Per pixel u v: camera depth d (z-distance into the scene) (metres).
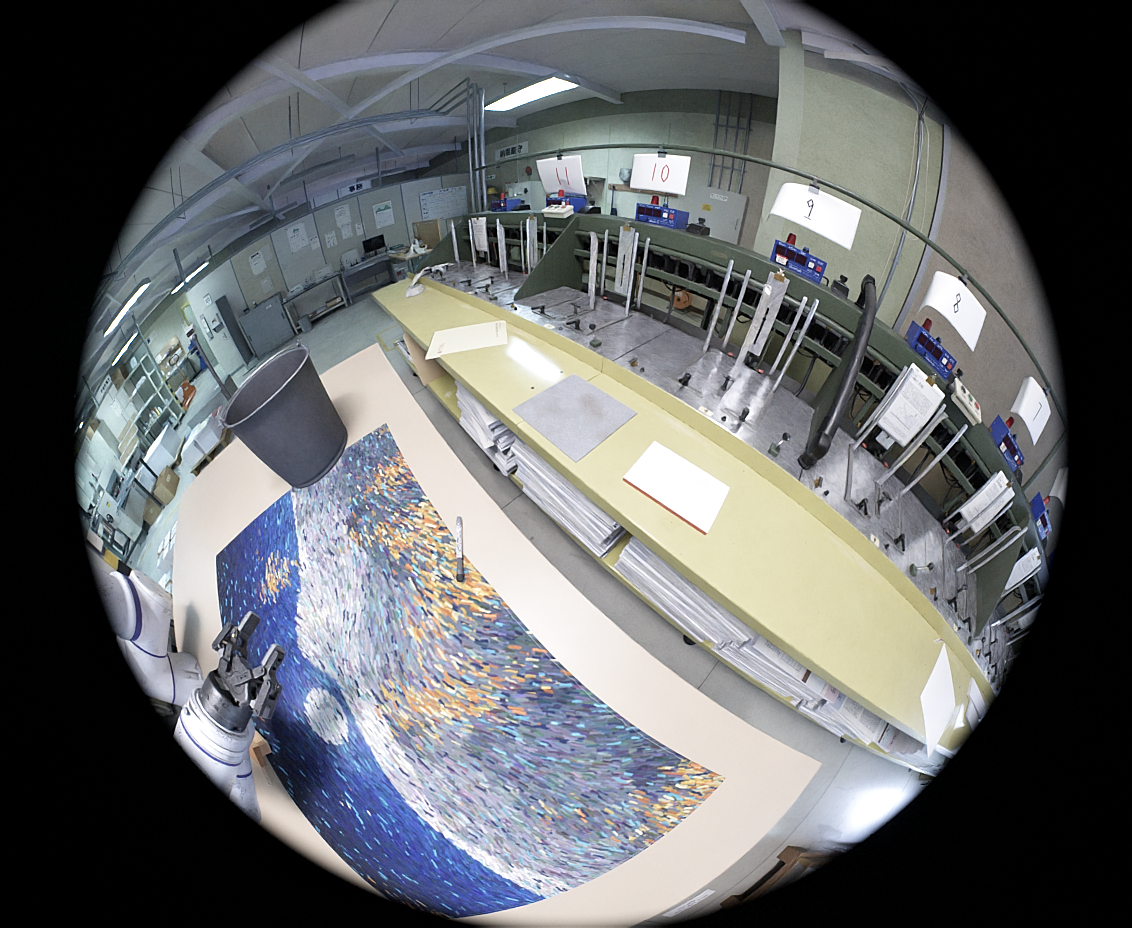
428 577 0.420
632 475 0.624
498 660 0.338
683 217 0.919
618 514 0.587
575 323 0.948
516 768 0.212
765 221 1.143
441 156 4.391
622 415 0.763
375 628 0.341
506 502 1.438
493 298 1.174
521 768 0.213
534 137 2.855
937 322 0.544
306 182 2.126
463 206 4.499
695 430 0.739
